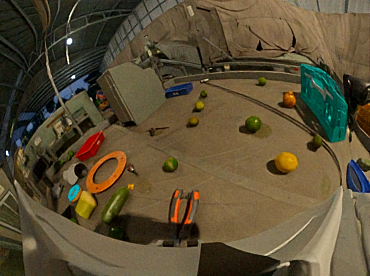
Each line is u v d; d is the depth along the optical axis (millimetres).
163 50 2260
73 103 1778
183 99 924
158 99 959
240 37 2111
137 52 4820
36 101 4499
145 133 674
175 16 2596
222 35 1928
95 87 14374
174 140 528
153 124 734
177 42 2288
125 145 644
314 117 303
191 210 242
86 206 296
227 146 396
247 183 267
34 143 1191
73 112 1816
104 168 531
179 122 643
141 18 3459
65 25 1538
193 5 1163
